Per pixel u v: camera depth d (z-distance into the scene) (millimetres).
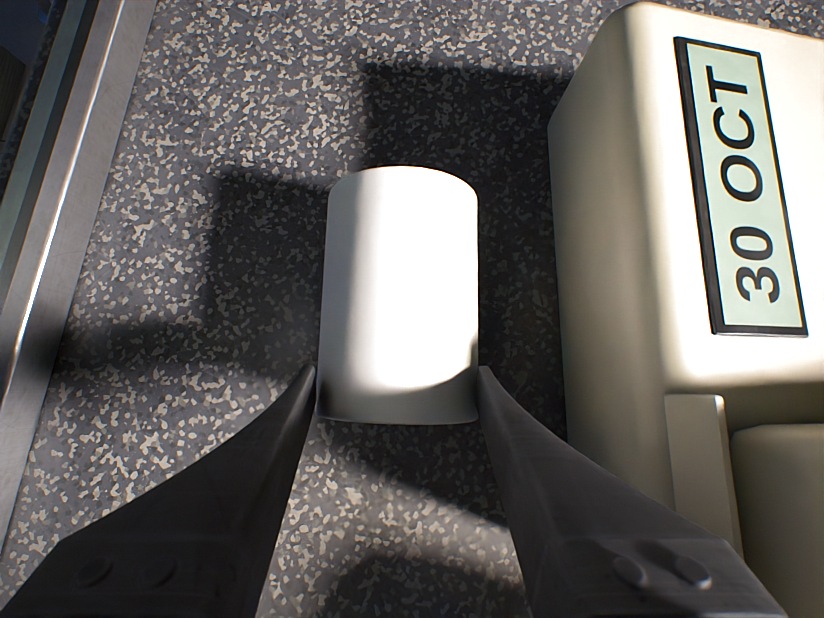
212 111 196
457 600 157
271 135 193
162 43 204
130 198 190
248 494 77
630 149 119
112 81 186
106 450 170
